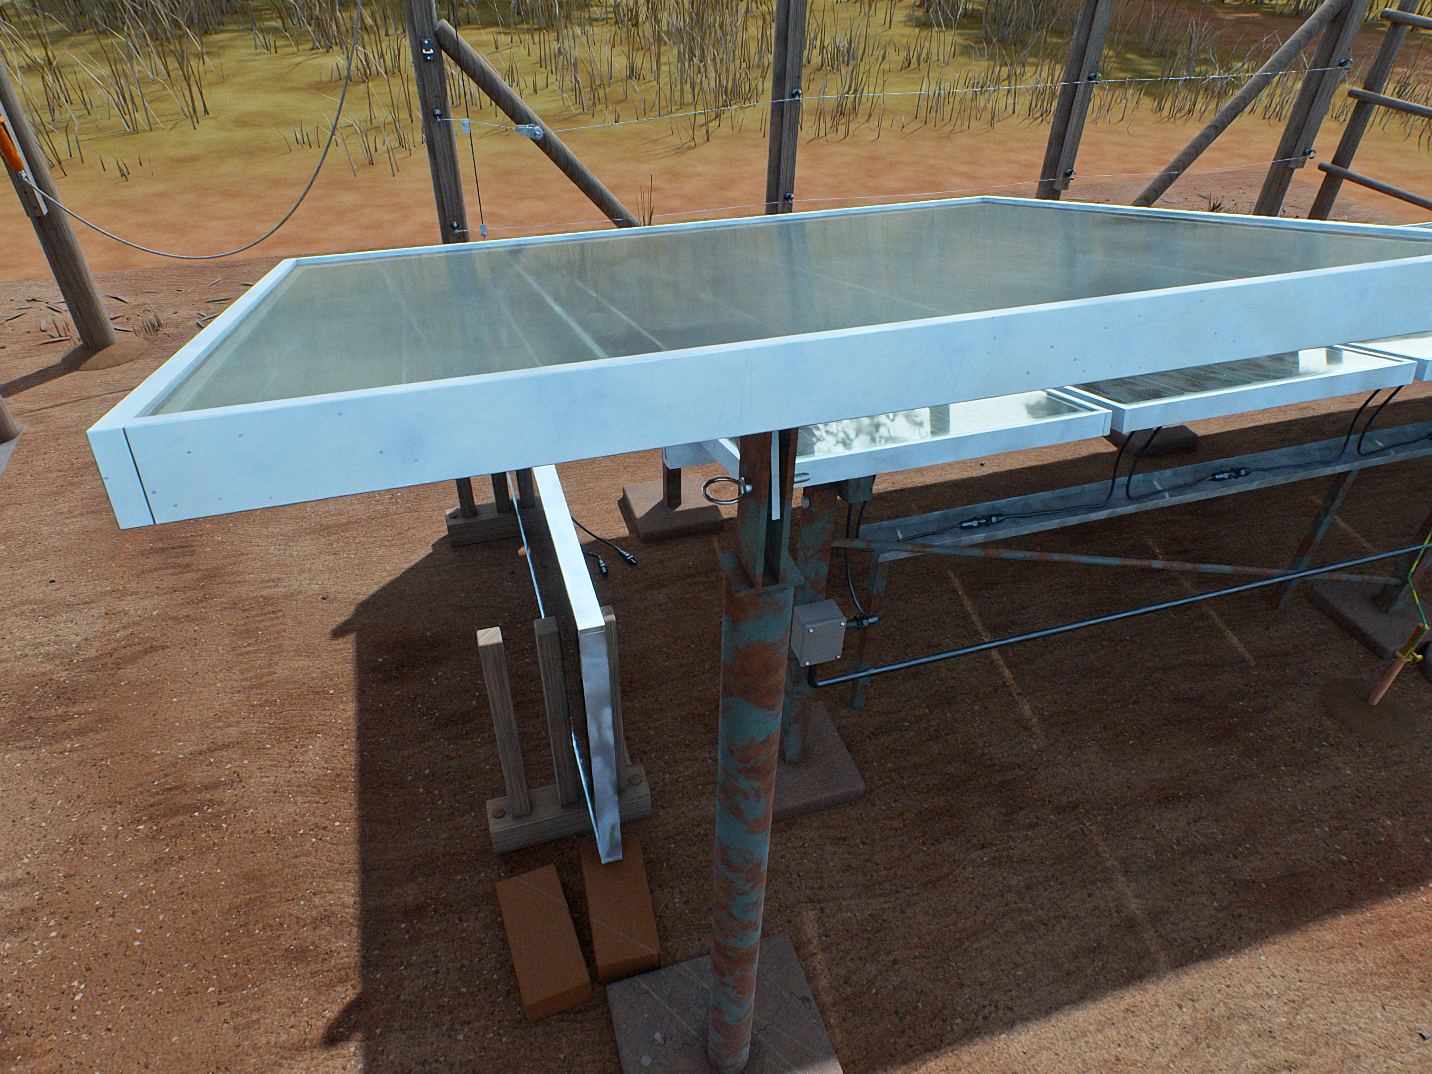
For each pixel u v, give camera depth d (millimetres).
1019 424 1263
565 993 1375
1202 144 3852
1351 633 2097
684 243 714
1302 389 1382
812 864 1618
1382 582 2033
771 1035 1347
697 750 1811
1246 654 2046
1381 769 1800
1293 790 1759
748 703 823
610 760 1373
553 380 333
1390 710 1899
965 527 1670
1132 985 1458
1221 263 474
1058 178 3701
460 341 425
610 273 580
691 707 1898
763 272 544
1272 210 4157
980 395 389
